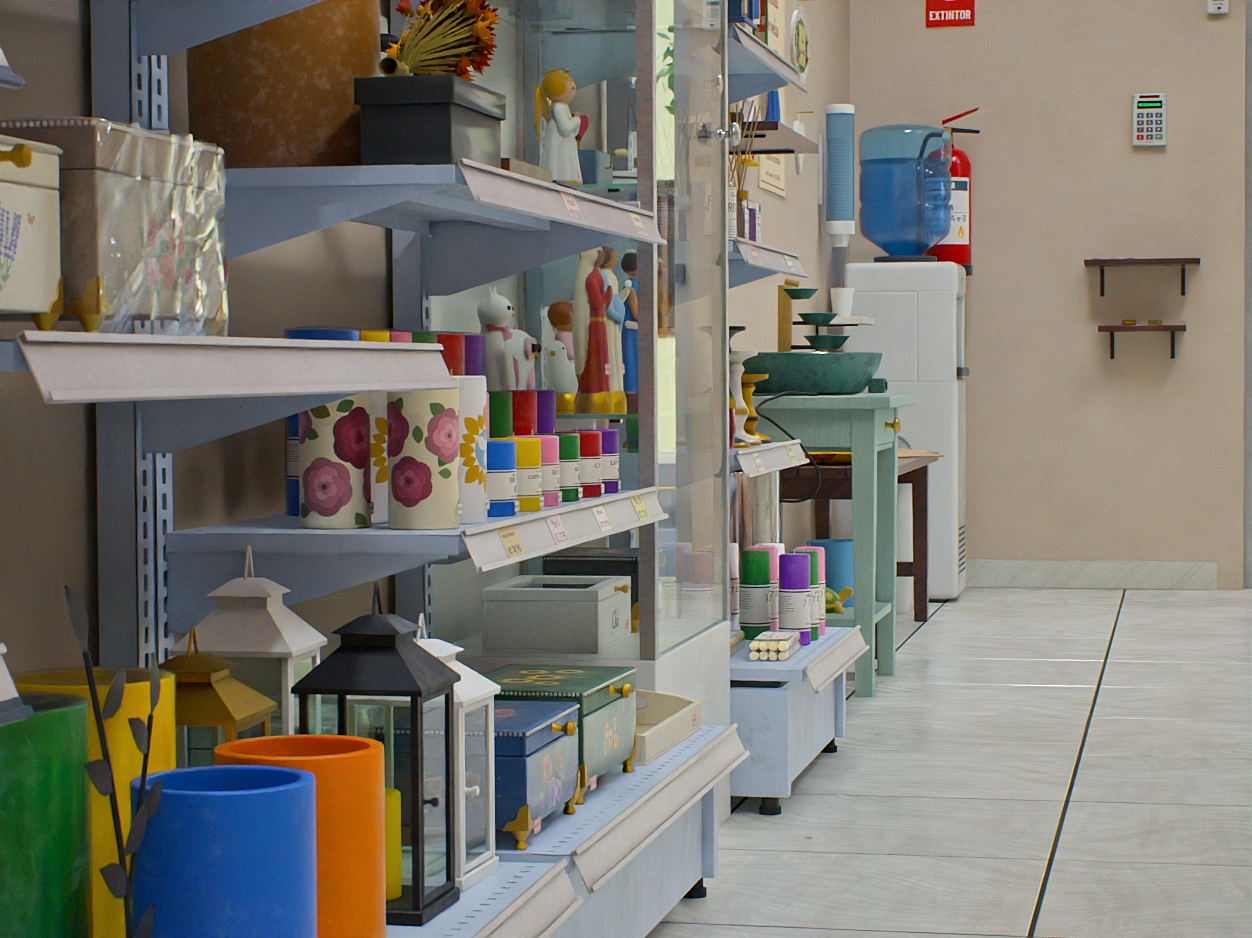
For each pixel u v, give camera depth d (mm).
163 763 2037
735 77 4641
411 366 2330
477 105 2610
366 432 2605
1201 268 7948
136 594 2493
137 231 1823
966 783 4301
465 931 2152
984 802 4115
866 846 3741
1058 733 4882
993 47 8051
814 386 5523
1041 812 4020
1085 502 8048
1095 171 8002
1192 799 4131
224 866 1804
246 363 1897
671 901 3170
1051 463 8065
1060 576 8063
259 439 2969
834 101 7800
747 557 4437
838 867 3586
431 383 2352
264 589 2374
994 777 4362
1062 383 8048
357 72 2614
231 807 1803
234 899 1806
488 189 2549
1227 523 7962
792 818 3977
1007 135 8053
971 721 5054
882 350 7583
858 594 5427
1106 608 7392
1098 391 8027
